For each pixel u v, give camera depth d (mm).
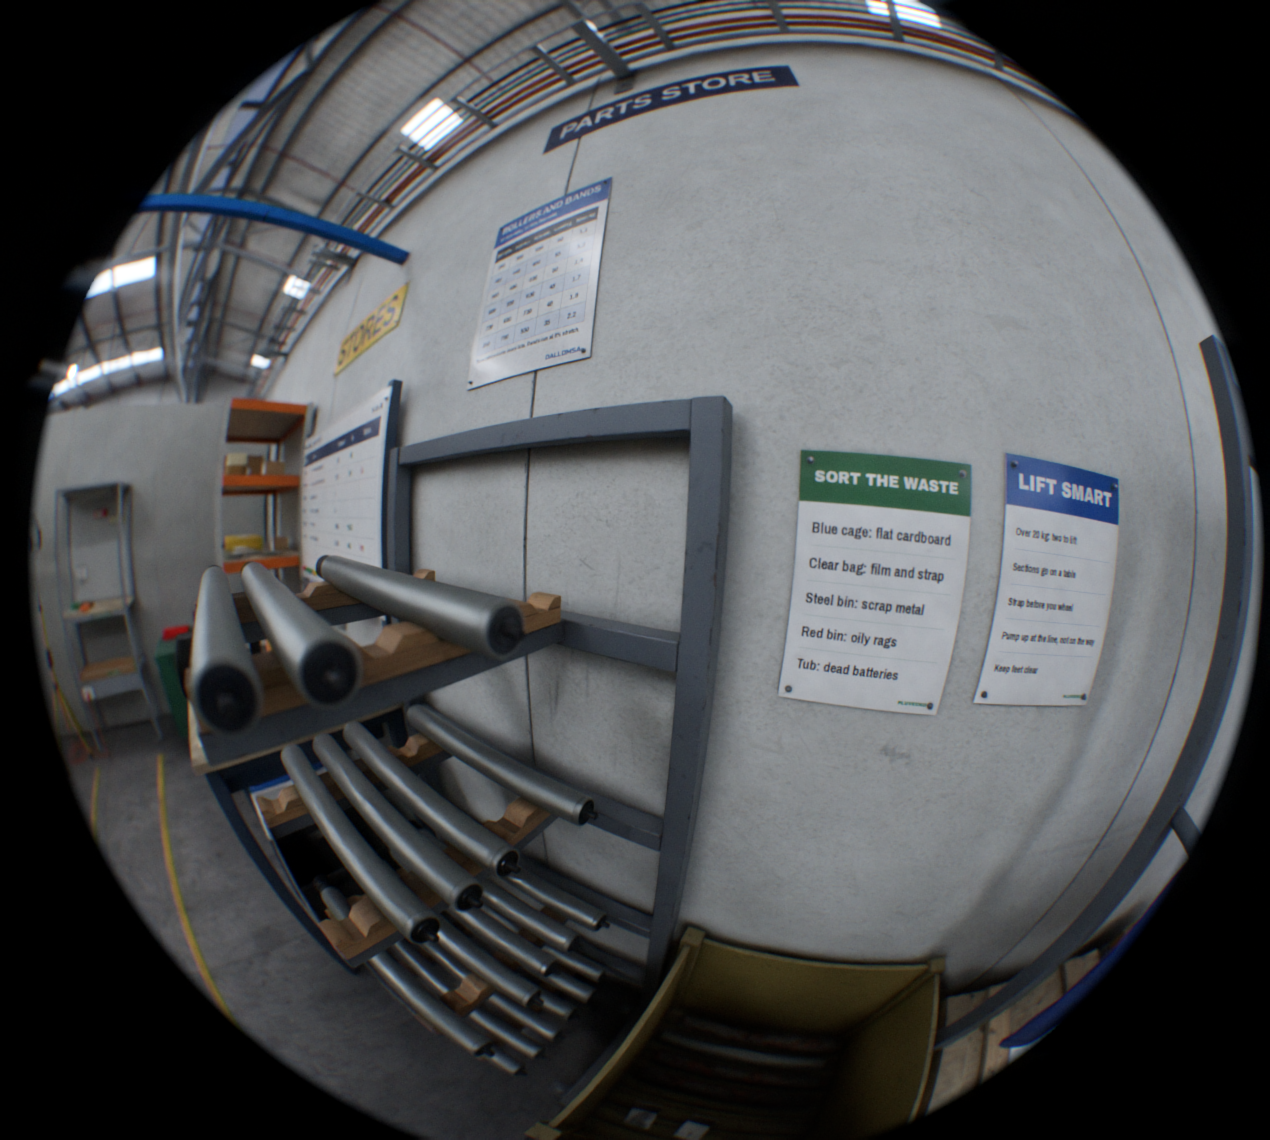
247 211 246
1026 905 221
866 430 372
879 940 363
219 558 820
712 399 396
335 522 904
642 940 599
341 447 865
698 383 456
